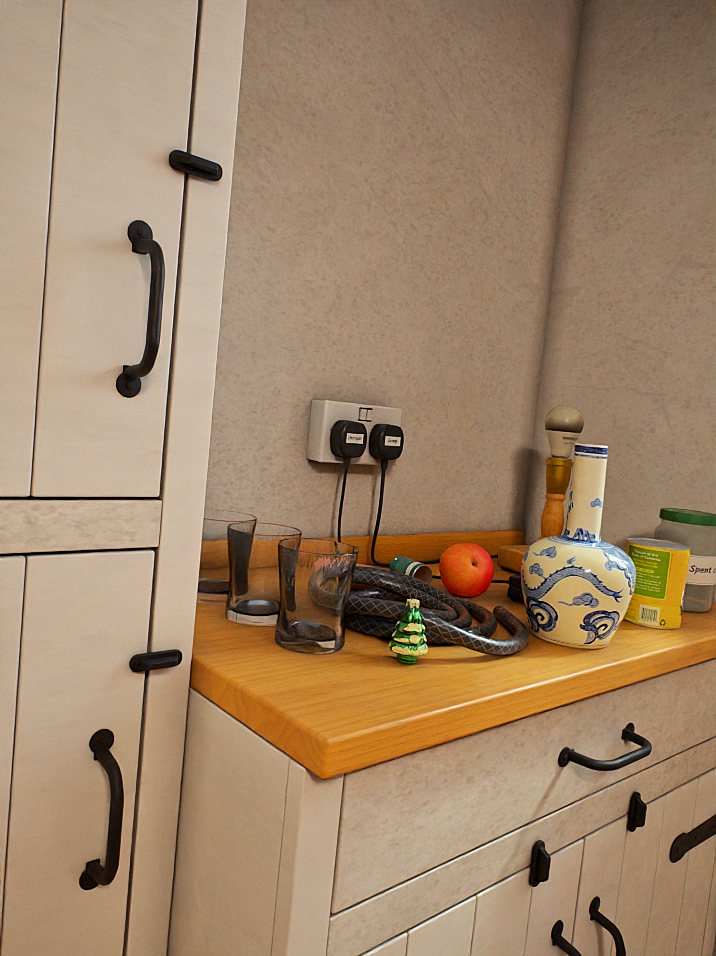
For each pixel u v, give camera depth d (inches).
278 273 39.02
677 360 46.84
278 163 38.23
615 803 33.59
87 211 22.02
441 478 49.05
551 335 53.93
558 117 52.40
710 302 45.38
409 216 44.47
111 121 22.15
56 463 22.31
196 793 25.79
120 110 22.28
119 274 22.86
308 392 41.21
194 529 25.60
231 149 24.79
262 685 24.11
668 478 47.08
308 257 40.13
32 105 20.71
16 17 20.19
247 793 23.40
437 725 23.48
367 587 38.22
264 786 22.71
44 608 22.60
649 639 34.48
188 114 23.69
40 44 20.66
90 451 22.94
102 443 23.15
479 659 29.02
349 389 43.08
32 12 20.43
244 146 36.87
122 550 24.27
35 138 20.86
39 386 21.76
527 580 32.62
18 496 21.77
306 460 41.68
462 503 50.71
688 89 46.76
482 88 47.16
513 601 39.41
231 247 37.07
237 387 38.25
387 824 23.81
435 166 45.35
